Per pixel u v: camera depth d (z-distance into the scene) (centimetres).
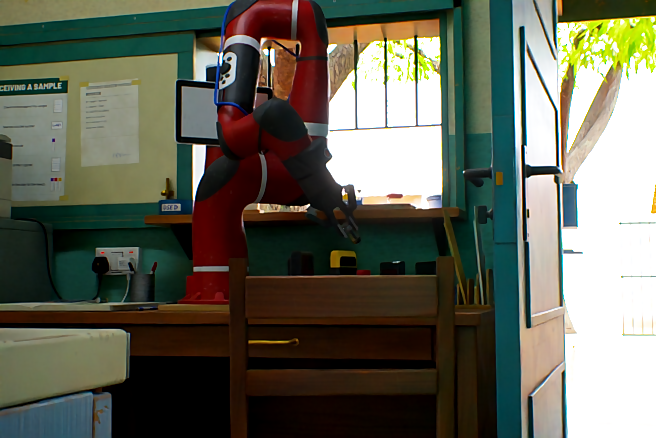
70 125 289.5
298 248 270.6
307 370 158.2
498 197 154.2
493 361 239.1
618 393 676.8
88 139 287.5
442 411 159.5
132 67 285.4
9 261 263.5
